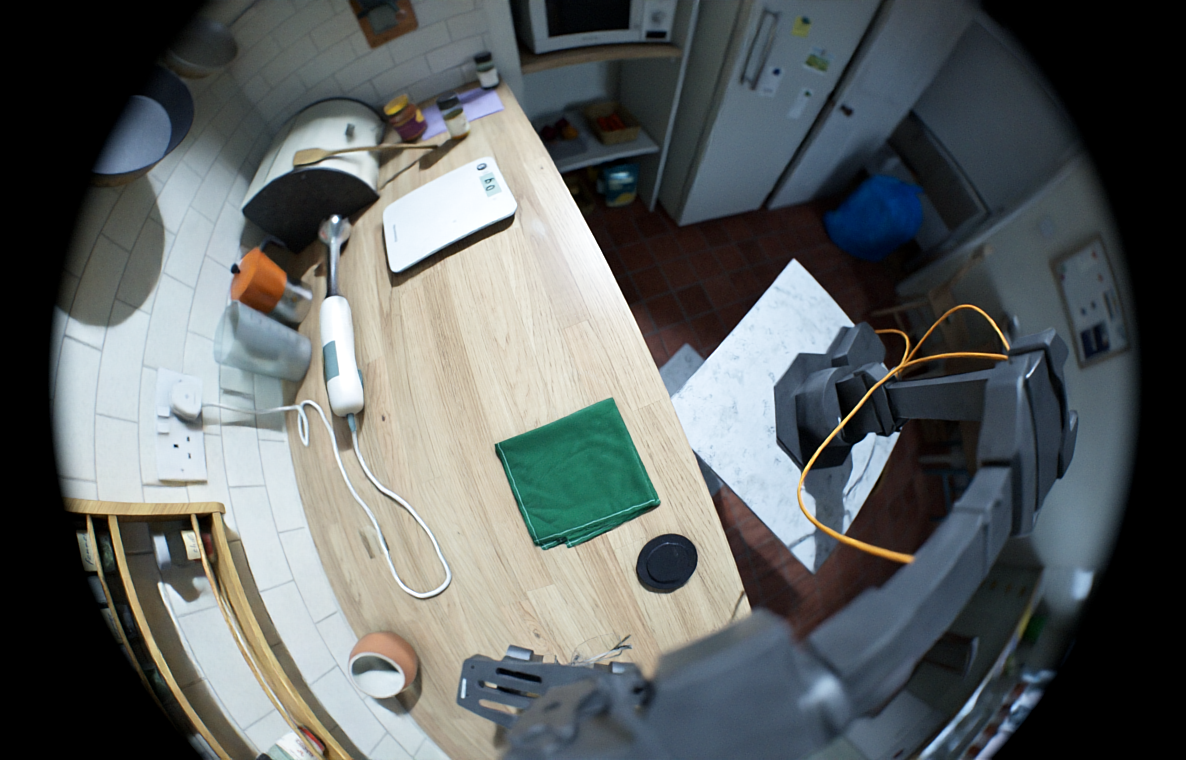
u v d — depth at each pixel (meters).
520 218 0.427
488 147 0.467
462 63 0.472
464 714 0.270
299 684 0.138
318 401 0.370
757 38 0.439
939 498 1.150
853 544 0.145
